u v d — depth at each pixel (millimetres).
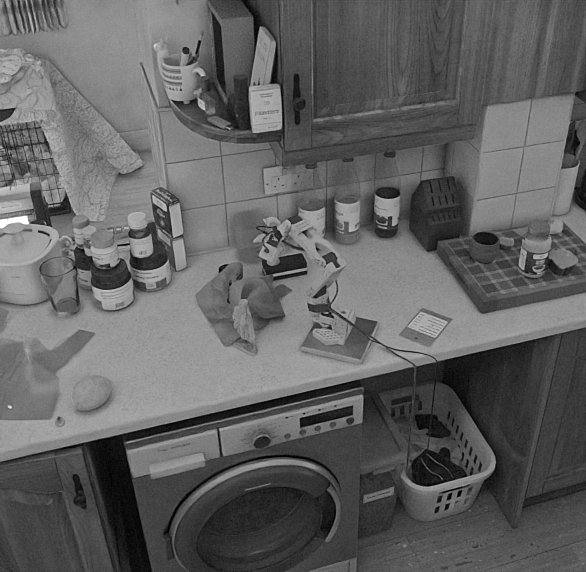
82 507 1904
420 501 2600
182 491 2014
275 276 2249
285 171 2281
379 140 1974
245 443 1976
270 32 1810
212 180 2239
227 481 2002
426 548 2607
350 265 2319
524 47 2051
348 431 2087
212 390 1902
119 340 2045
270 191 2309
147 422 1839
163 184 2290
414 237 2440
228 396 1887
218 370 1958
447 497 2655
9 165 3989
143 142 4794
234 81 1792
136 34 4436
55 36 4305
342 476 2186
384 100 1897
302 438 2045
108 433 1820
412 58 1856
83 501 1847
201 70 1921
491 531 2661
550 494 2745
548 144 2288
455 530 2663
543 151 2296
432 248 2373
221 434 1932
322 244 1933
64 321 2105
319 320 2045
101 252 2069
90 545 1993
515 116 2194
